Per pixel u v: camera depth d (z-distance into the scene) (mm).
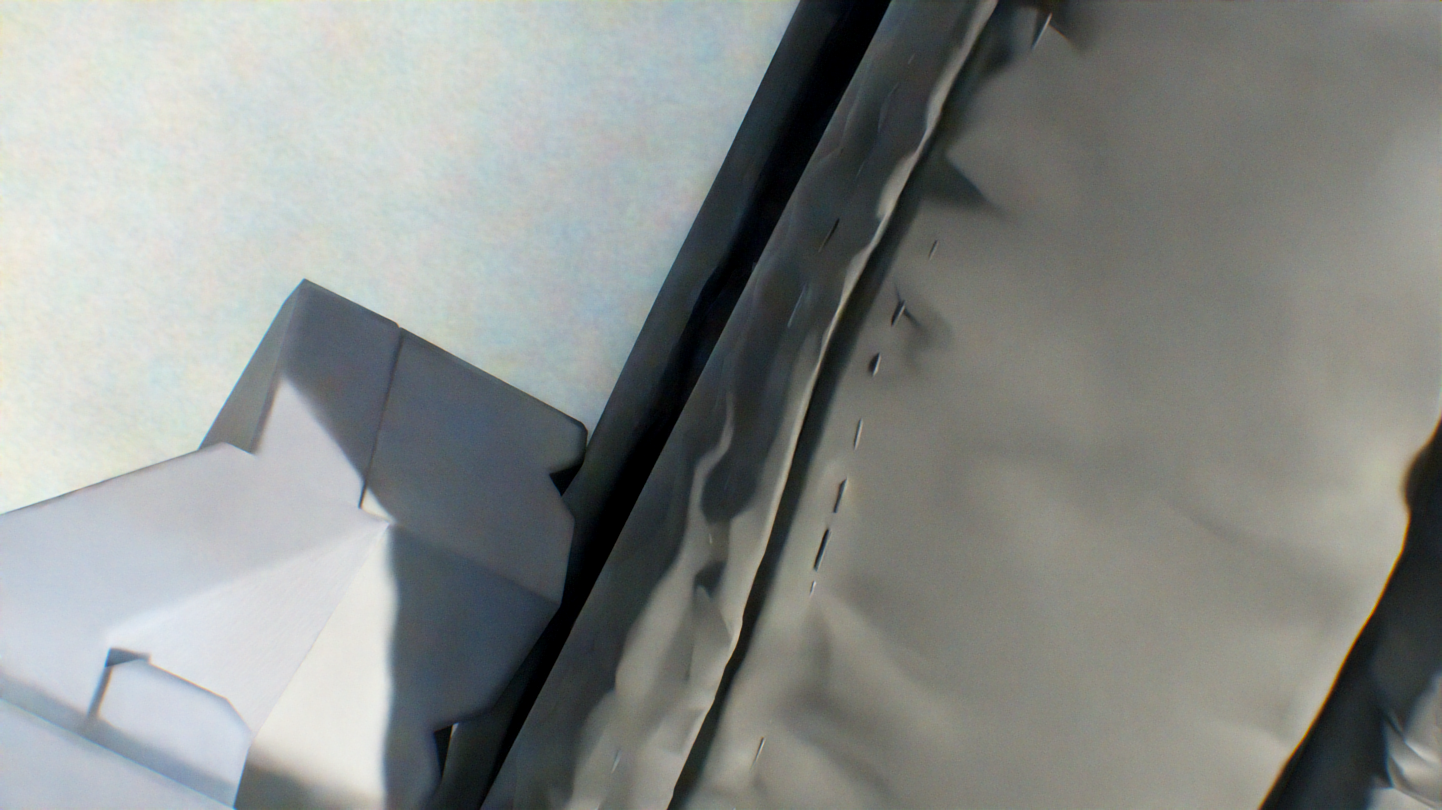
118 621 116
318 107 199
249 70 198
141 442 223
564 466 142
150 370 218
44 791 96
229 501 127
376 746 138
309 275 208
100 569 118
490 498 137
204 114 202
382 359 141
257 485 129
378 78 196
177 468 127
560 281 203
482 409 142
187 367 217
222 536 124
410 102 197
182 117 202
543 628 135
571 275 203
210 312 213
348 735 138
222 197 206
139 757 111
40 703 110
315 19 194
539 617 135
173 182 206
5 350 220
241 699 132
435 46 194
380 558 133
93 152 206
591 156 196
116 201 208
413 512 134
